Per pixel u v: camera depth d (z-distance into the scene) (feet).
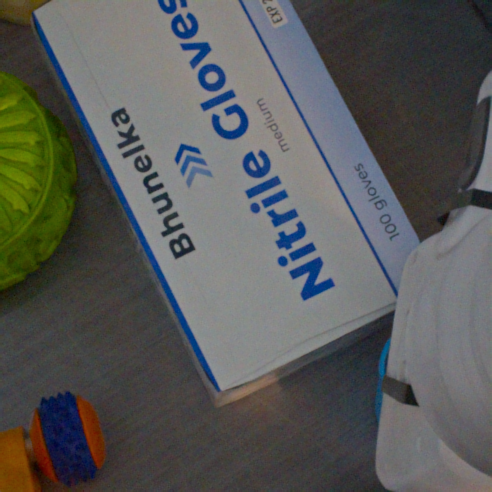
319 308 1.988
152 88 2.064
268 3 2.104
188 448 2.145
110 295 2.201
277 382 2.175
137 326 2.190
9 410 2.150
